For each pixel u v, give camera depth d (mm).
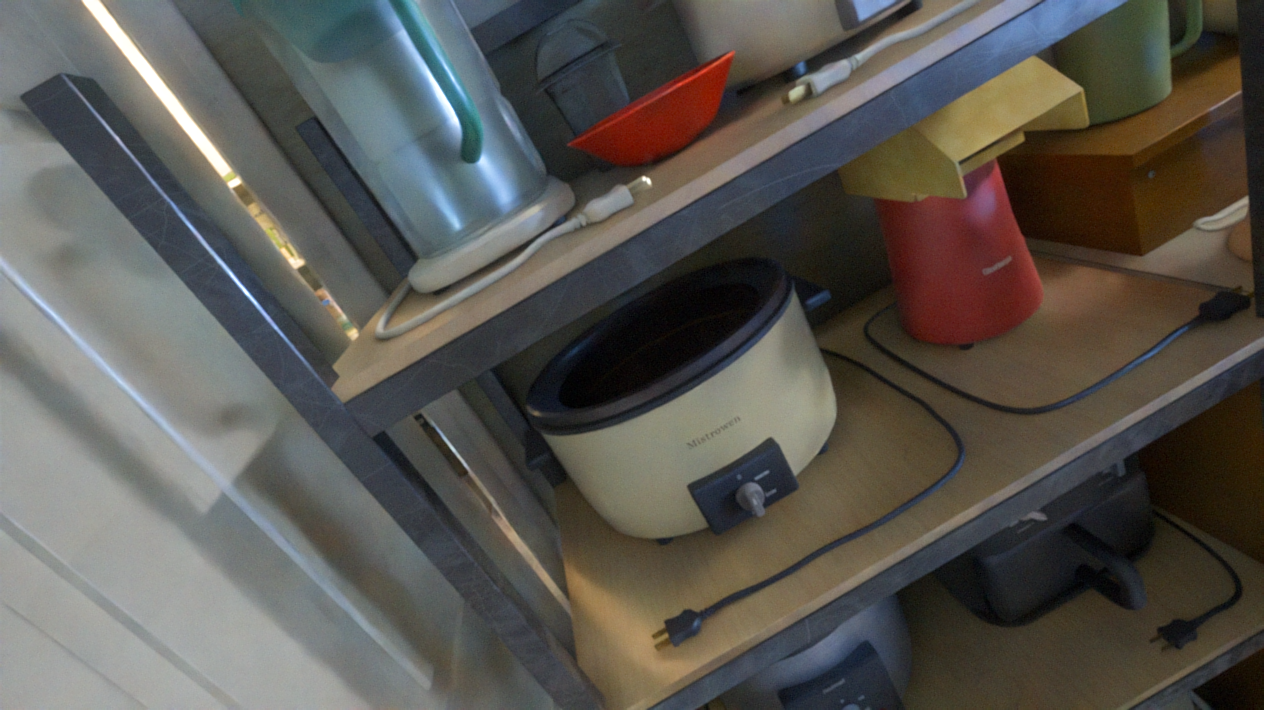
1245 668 887
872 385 697
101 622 308
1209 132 651
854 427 650
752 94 581
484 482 869
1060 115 530
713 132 489
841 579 499
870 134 369
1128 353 554
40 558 296
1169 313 571
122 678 302
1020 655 727
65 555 302
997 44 367
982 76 372
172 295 490
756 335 541
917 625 818
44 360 349
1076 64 705
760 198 369
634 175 501
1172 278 641
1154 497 871
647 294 745
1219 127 651
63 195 436
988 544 681
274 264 680
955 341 662
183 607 347
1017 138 578
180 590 351
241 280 328
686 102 434
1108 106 707
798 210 841
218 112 653
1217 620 662
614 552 668
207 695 339
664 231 363
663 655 521
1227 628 652
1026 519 653
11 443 306
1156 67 676
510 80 713
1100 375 548
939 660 767
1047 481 501
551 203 452
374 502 609
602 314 833
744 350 537
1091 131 723
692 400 534
